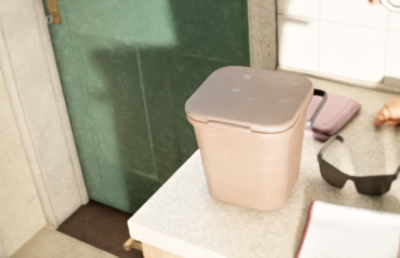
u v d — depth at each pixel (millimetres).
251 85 937
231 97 910
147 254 1013
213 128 875
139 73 1906
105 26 1867
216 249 884
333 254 844
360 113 1174
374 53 1218
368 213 904
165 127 1962
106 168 2260
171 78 1844
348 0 1188
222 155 910
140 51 1843
